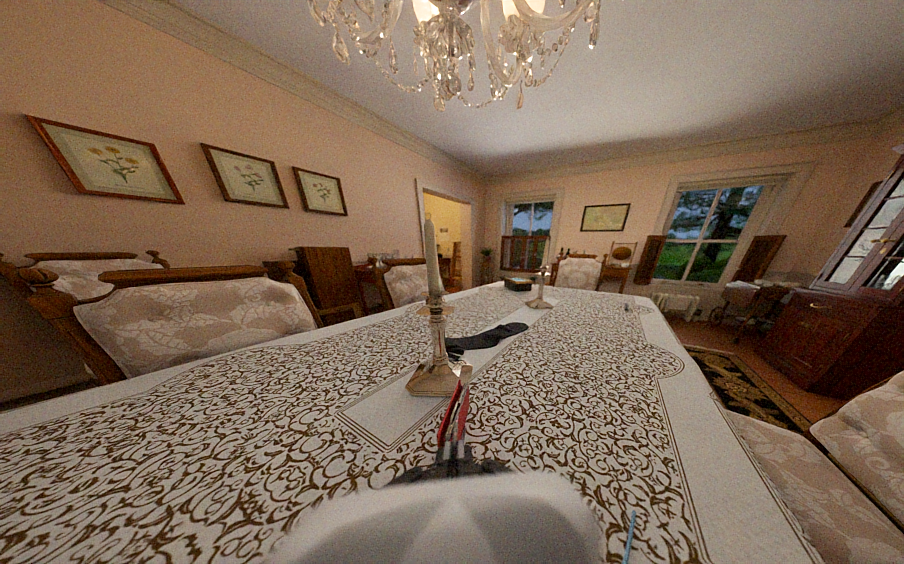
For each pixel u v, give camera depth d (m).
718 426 0.336
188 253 1.242
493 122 1.905
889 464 0.410
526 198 3.308
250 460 0.266
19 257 0.894
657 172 2.458
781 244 2.072
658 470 0.268
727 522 0.218
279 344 0.560
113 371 0.428
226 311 0.531
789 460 0.501
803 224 2.082
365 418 0.335
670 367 0.505
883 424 0.433
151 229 1.128
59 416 0.323
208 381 0.411
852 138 1.797
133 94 1.009
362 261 2.075
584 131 2.009
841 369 1.246
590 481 0.253
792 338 1.556
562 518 0.062
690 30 1.067
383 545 0.052
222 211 1.310
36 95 0.853
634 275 2.924
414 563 0.050
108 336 0.413
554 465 0.271
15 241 0.881
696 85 1.418
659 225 2.599
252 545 0.192
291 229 1.600
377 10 1.016
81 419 0.319
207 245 1.293
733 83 1.392
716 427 0.334
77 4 0.875
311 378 0.429
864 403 0.474
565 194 2.991
